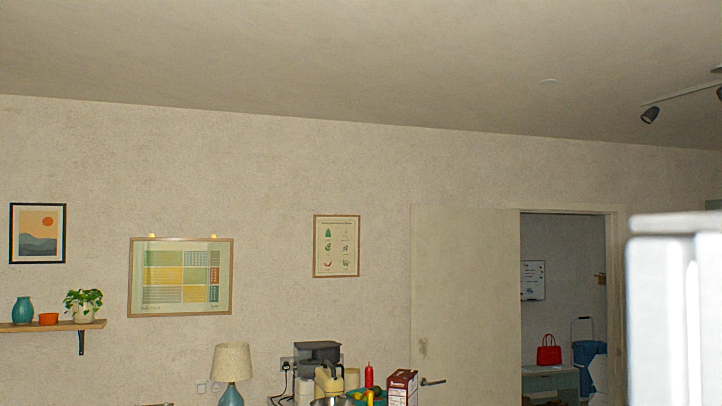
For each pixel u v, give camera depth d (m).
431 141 3.665
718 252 0.379
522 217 6.132
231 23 1.896
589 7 1.747
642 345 0.438
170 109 3.128
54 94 2.860
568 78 2.518
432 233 3.320
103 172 2.996
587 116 3.293
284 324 3.276
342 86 2.675
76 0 1.719
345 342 3.394
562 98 2.876
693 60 2.255
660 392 0.421
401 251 3.550
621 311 4.096
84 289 2.934
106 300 2.966
